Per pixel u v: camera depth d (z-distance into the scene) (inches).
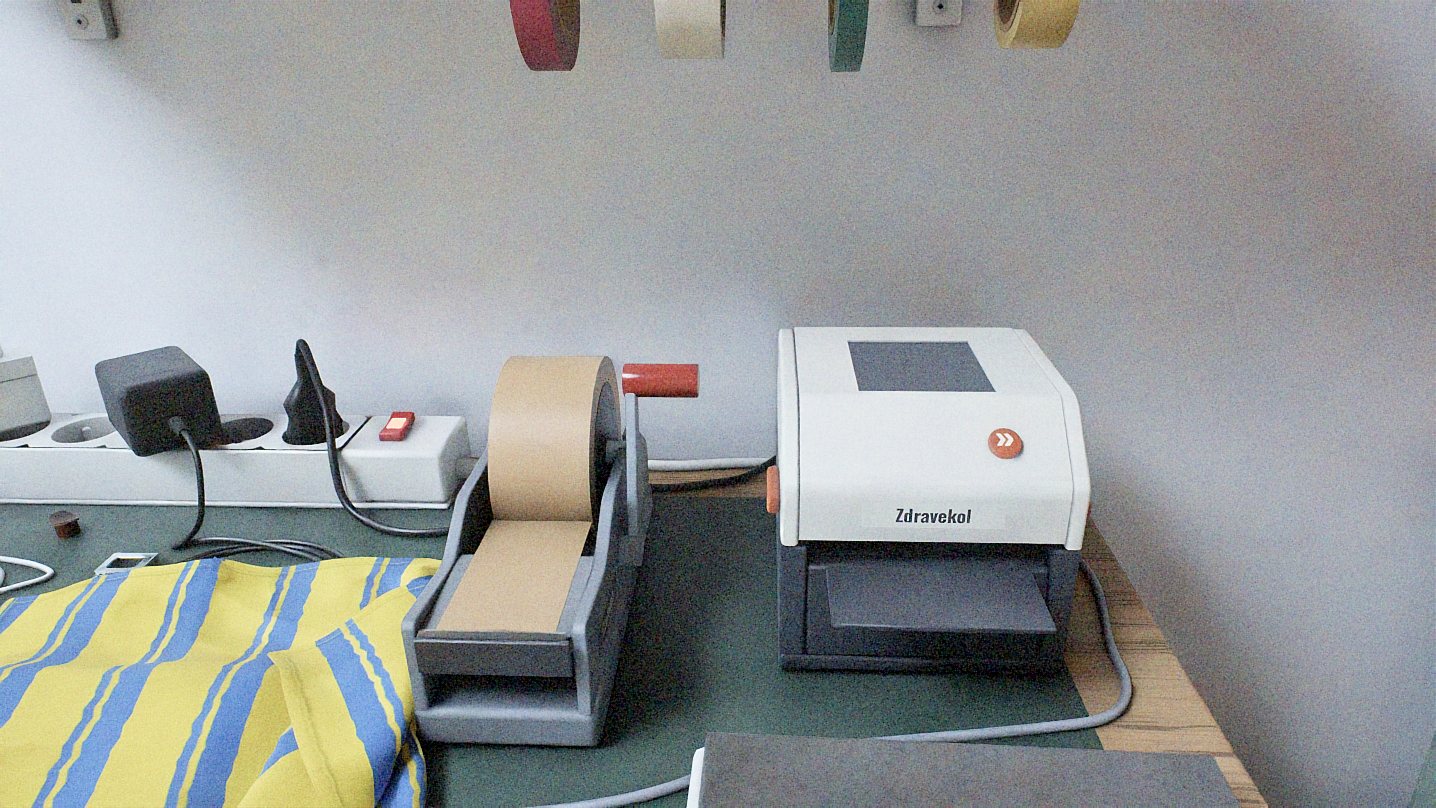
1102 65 21.43
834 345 18.39
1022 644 16.53
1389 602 26.73
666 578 20.00
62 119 23.26
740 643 17.97
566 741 15.29
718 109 22.29
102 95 22.97
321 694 15.71
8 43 22.59
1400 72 21.15
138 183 23.81
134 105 23.02
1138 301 23.61
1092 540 21.11
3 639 18.12
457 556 16.56
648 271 24.00
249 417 24.23
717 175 22.92
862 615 14.88
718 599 19.28
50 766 14.10
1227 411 24.66
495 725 15.23
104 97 22.99
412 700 15.50
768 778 12.78
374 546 21.37
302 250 24.29
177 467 22.75
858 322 24.24
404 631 14.56
